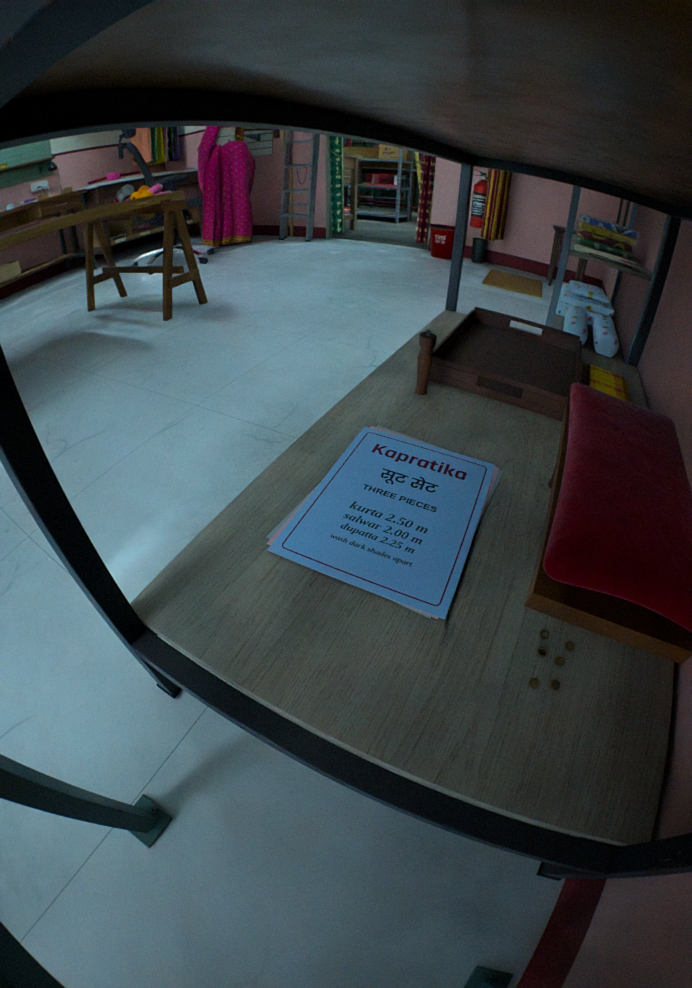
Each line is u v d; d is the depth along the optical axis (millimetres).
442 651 444
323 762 367
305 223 3470
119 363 1446
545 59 136
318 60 192
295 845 425
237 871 390
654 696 378
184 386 1285
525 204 2525
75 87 156
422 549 548
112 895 333
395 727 380
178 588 498
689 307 704
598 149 374
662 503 338
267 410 1172
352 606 488
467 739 367
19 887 298
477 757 352
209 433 1088
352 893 375
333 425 764
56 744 486
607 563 301
